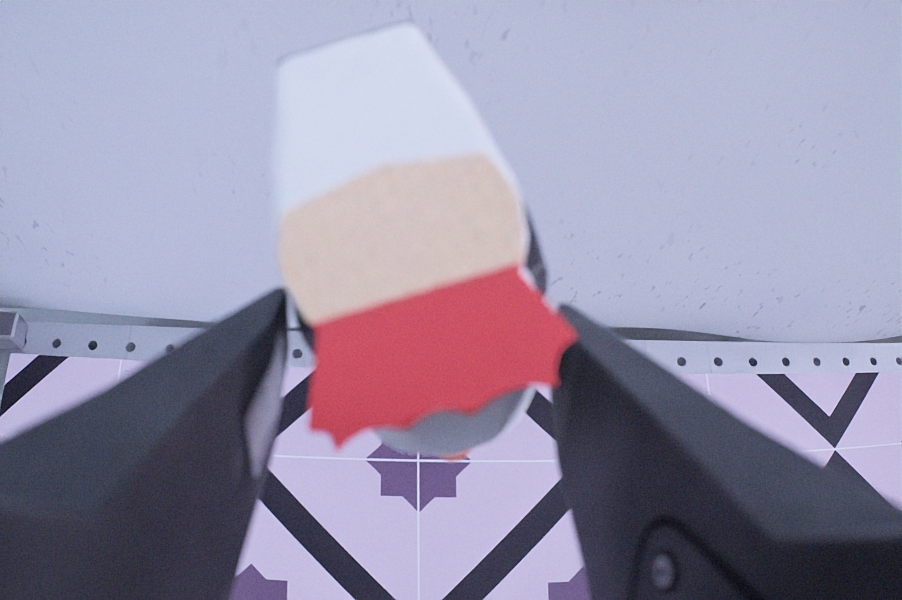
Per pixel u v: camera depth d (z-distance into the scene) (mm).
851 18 222
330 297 74
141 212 323
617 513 78
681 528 64
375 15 226
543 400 417
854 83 251
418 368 74
